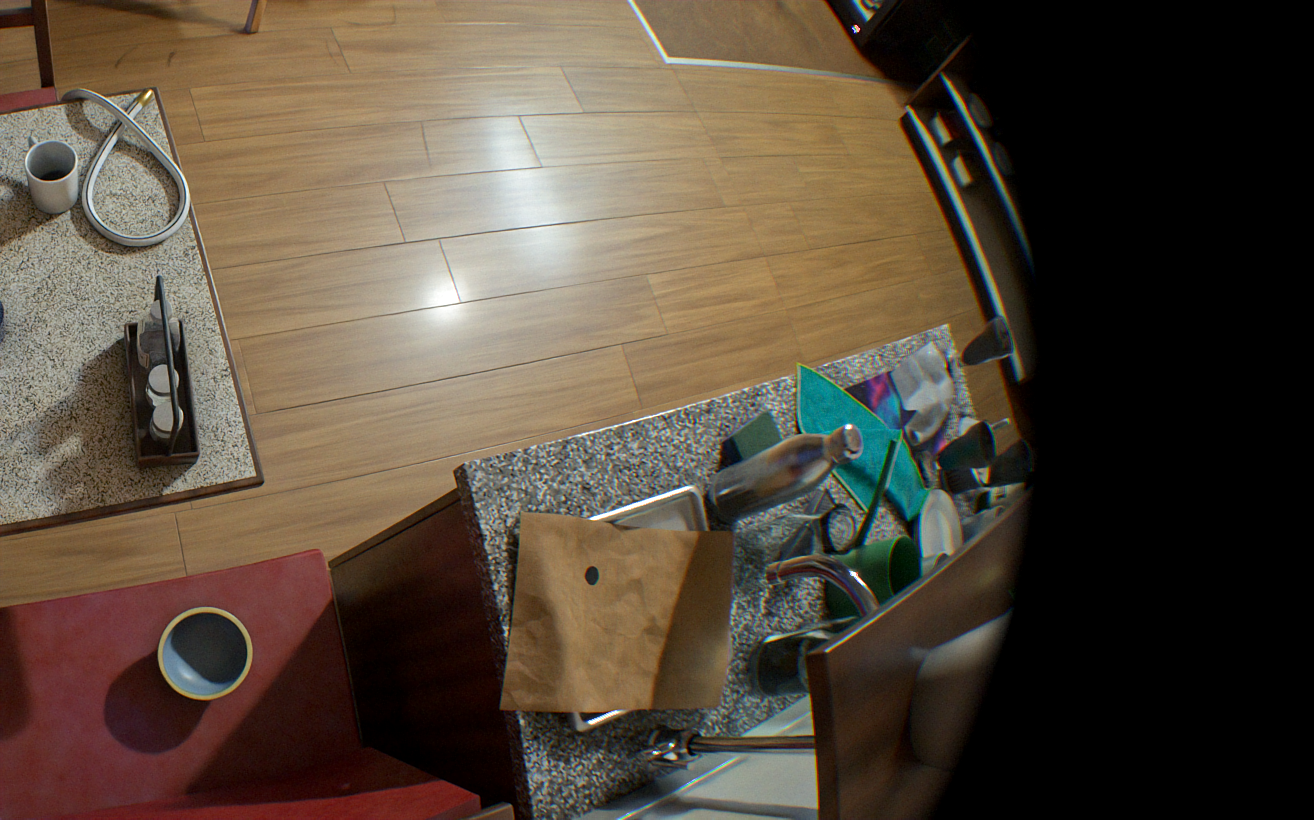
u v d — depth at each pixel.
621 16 2.432
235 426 1.191
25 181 1.332
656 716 0.875
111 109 1.338
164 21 2.376
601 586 0.936
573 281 2.072
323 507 1.890
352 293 2.066
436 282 2.074
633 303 2.048
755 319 2.027
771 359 1.982
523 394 1.968
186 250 1.285
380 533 1.390
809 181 2.208
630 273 2.079
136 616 1.381
